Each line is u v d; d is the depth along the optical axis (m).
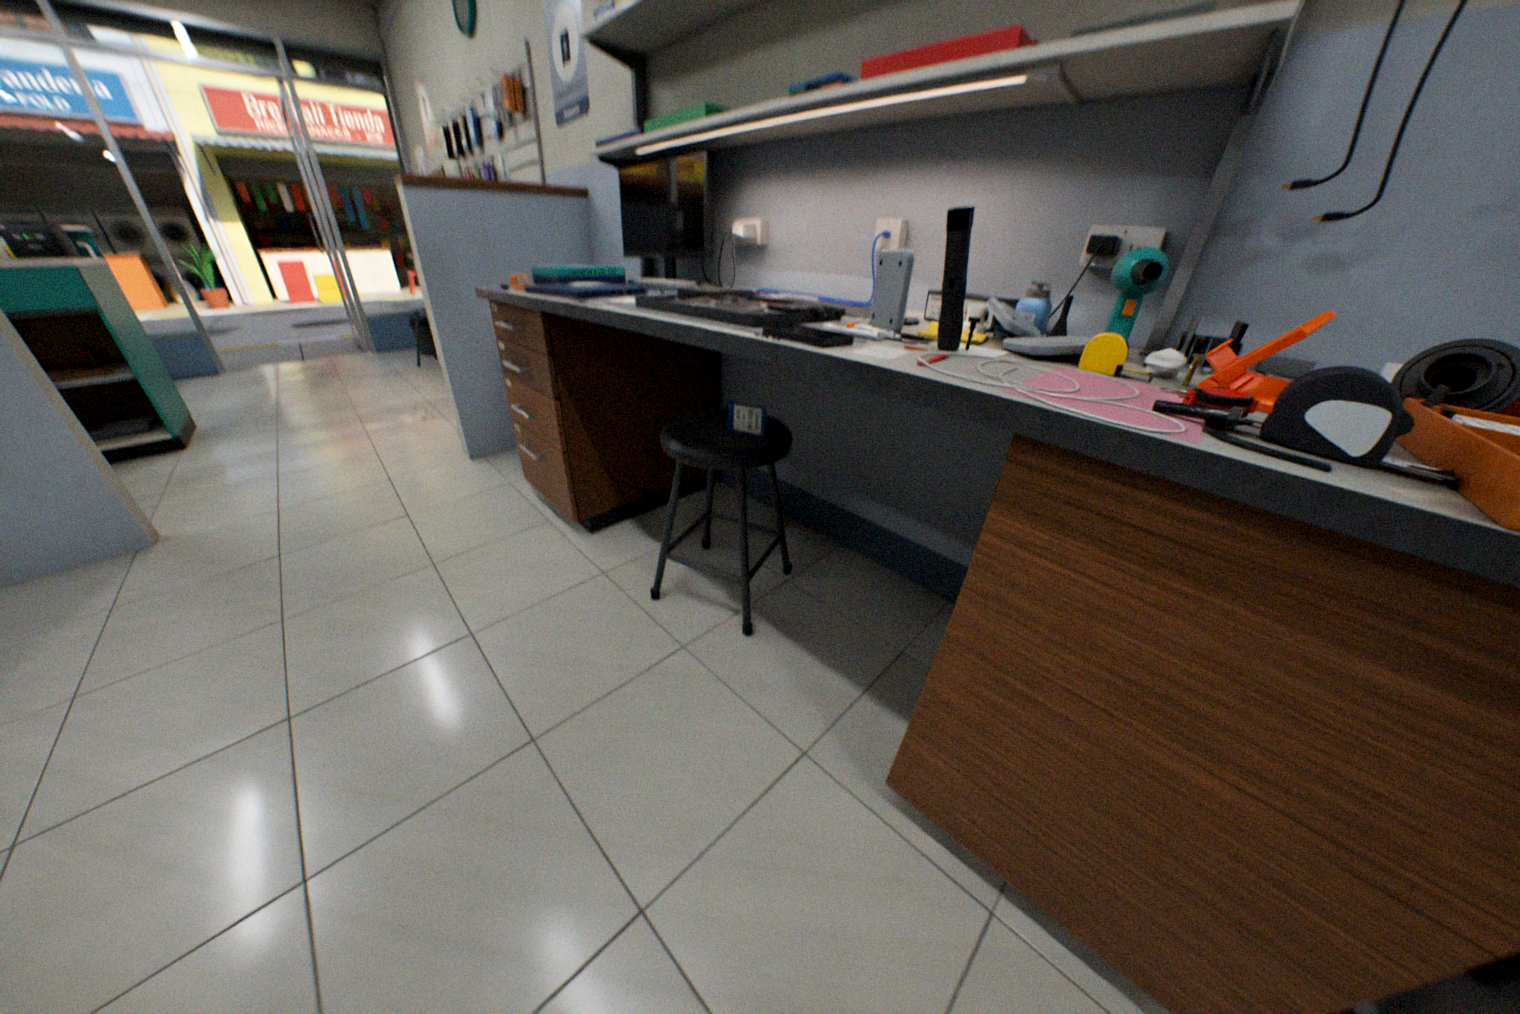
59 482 1.194
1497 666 0.260
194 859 0.667
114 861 0.652
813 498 1.602
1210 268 0.711
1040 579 0.477
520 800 0.799
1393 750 0.308
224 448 2.120
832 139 1.109
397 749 0.865
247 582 1.265
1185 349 0.656
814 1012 0.569
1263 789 0.379
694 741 0.927
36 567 1.215
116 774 0.768
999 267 0.950
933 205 1.000
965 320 0.853
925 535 1.323
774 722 0.974
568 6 1.630
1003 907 0.676
